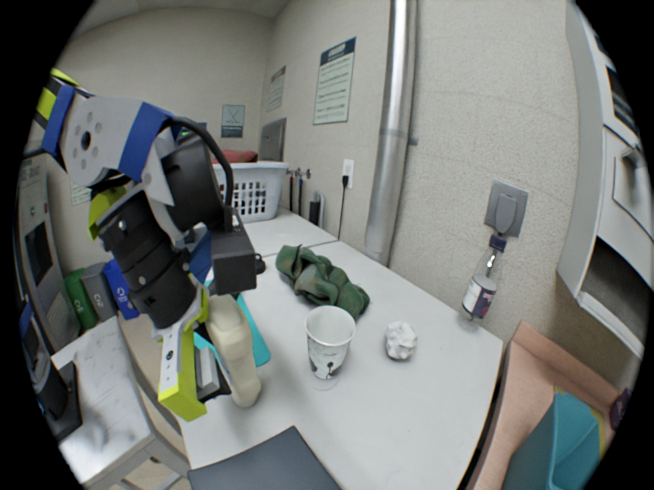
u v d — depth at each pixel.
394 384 0.283
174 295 0.125
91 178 0.051
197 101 1.204
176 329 0.120
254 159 0.841
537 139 0.272
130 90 0.699
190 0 0.592
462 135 0.453
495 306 0.445
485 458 0.154
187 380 0.098
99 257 0.897
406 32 0.410
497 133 0.366
